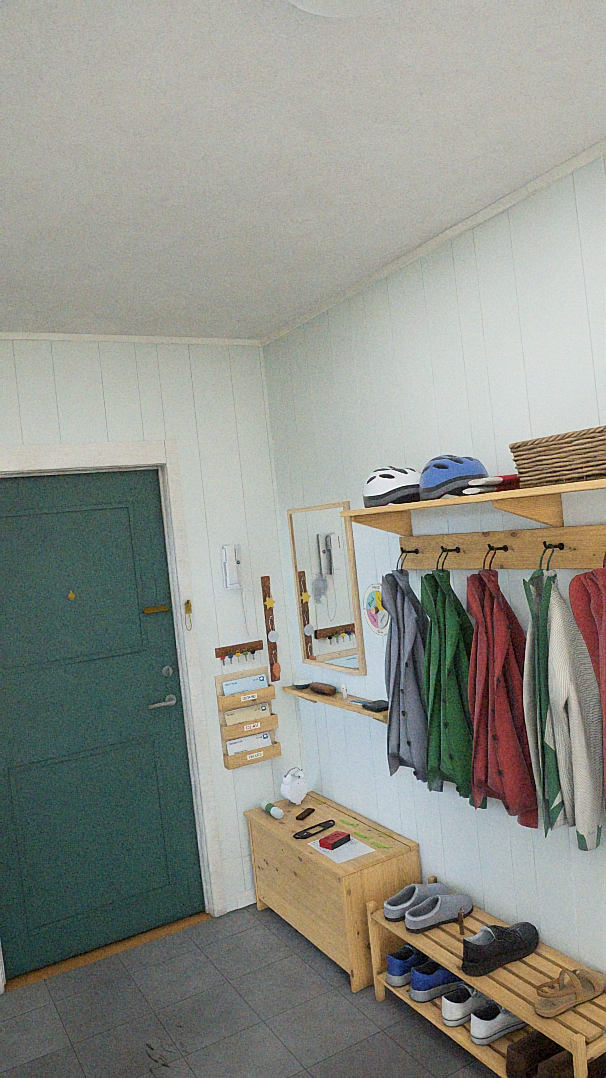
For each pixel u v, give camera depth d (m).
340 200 2.121
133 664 3.321
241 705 3.434
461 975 2.239
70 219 2.058
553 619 2.061
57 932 3.112
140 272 2.530
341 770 3.361
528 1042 2.180
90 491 3.258
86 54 1.363
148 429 3.330
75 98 1.497
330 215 2.219
